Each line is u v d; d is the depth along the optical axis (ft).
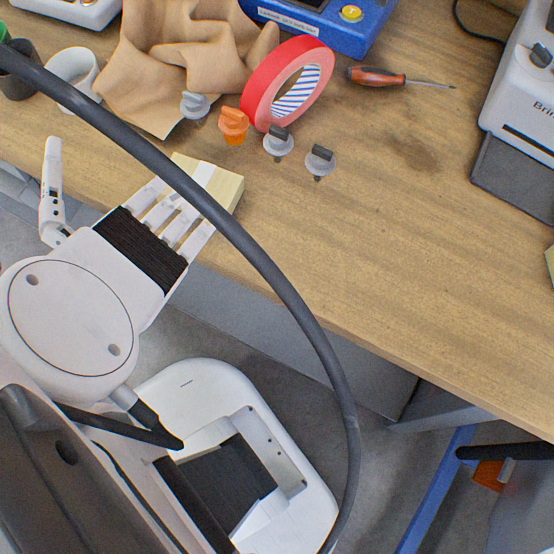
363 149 2.092
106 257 0.992
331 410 4.678
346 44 2.162
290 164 2.067
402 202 2.025
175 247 2.046
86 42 2.265
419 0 2.368
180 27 2.039
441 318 1.892
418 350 1.857
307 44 1.768
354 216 2.005
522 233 1.997
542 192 2.032
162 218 1.496
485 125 2.074
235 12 2.131
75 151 2.083
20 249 5.097
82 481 0.365
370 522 4.380
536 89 1.756
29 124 2.127
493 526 3.002
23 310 0.780
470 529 4.343
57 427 0.379
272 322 4.337
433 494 3.919
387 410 4.134
